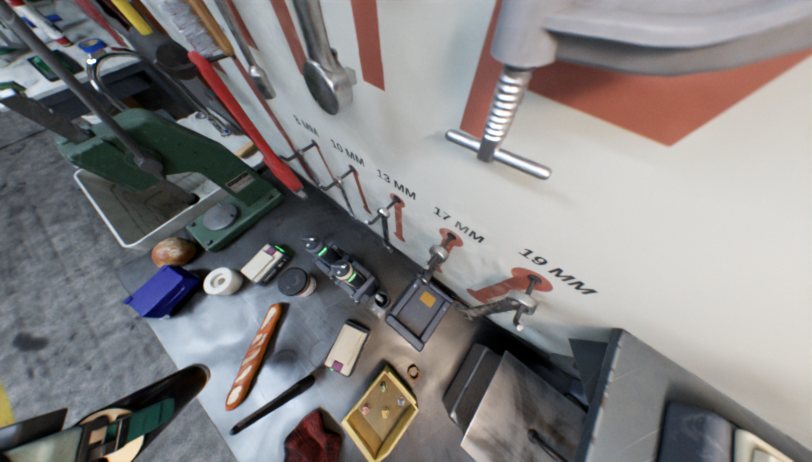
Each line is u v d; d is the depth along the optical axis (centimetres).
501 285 30.5
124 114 40.6
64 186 183.4
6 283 145.4
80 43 117.1
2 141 206.9
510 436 31.9
